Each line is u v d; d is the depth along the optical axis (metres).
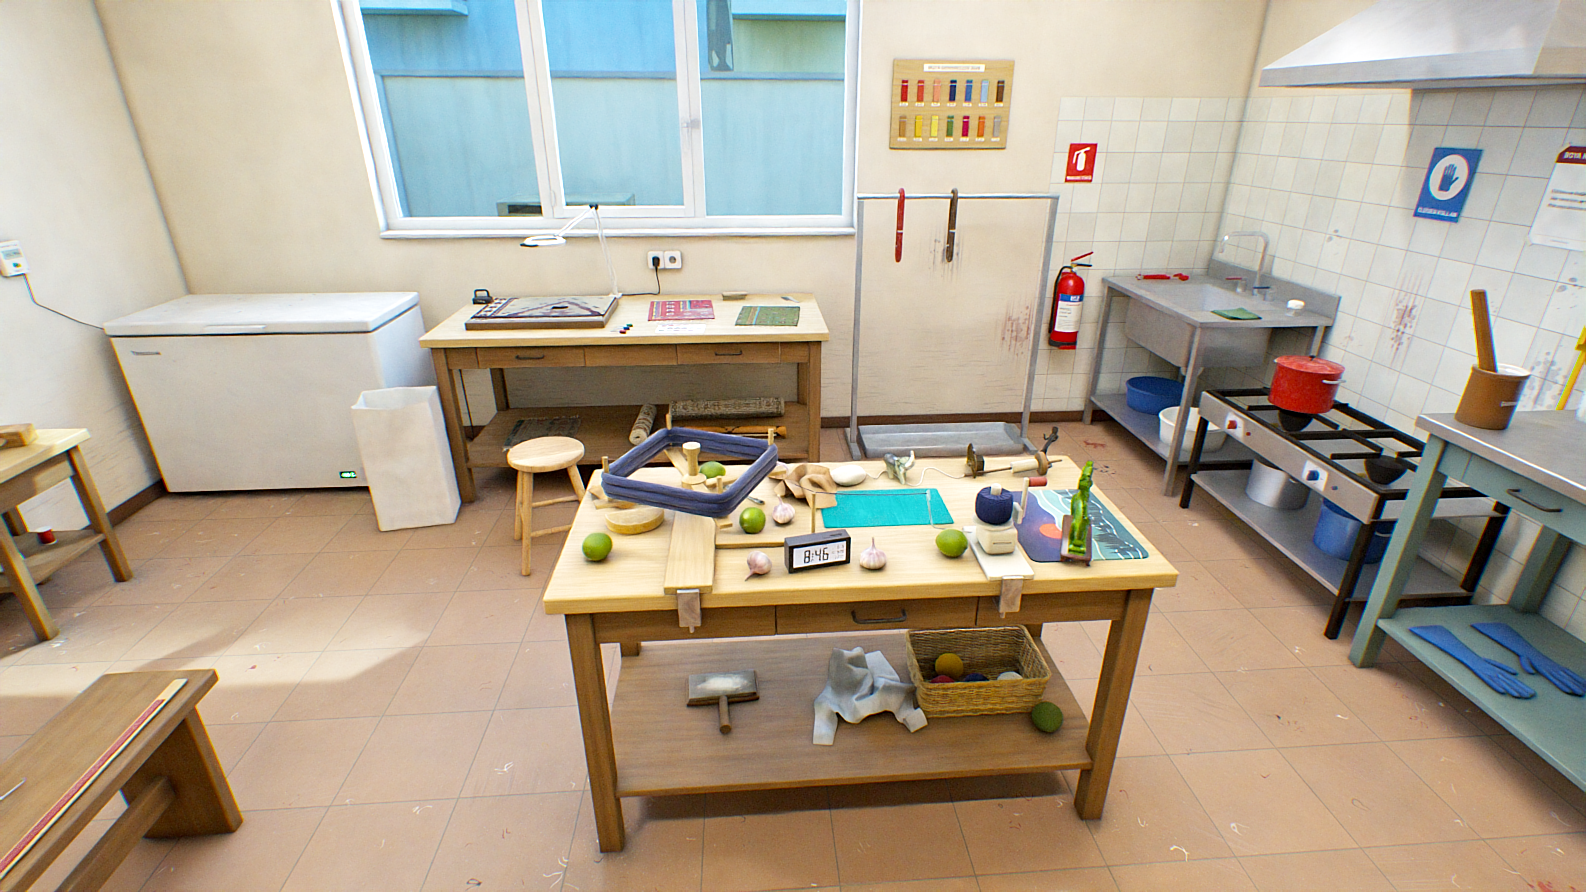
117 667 2.513
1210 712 2.347
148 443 3.570
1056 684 2.167
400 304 3.633
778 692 2.132
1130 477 3.859
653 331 3.347
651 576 1.621
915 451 4.059
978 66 3.714
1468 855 1.898
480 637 2.664
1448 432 2.152
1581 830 1.965
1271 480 3.157
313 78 3.522
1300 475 2.767
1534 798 2.057
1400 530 2.355
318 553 3.163
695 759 1.910
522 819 1.981
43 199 3.068
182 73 3.472
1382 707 2.370
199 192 3.677
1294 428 3.116
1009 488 2.009
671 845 1.913
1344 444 3.032
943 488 2.007
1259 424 2.995
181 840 1.920
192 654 2.574
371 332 3.367
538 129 3.770
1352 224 3.242
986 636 2.219
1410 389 2.983
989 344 4.318
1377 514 2.469
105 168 3.373
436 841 1.921
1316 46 2.696
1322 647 2.635
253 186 3.686
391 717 2.312
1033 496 1.960
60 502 3.105
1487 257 2.660
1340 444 3.032
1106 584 1.641
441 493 3.328
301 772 2.118
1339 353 3.333
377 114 3.699
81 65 3.265
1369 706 2.374
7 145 2.924
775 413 4.030
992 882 1.825
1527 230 2.522
